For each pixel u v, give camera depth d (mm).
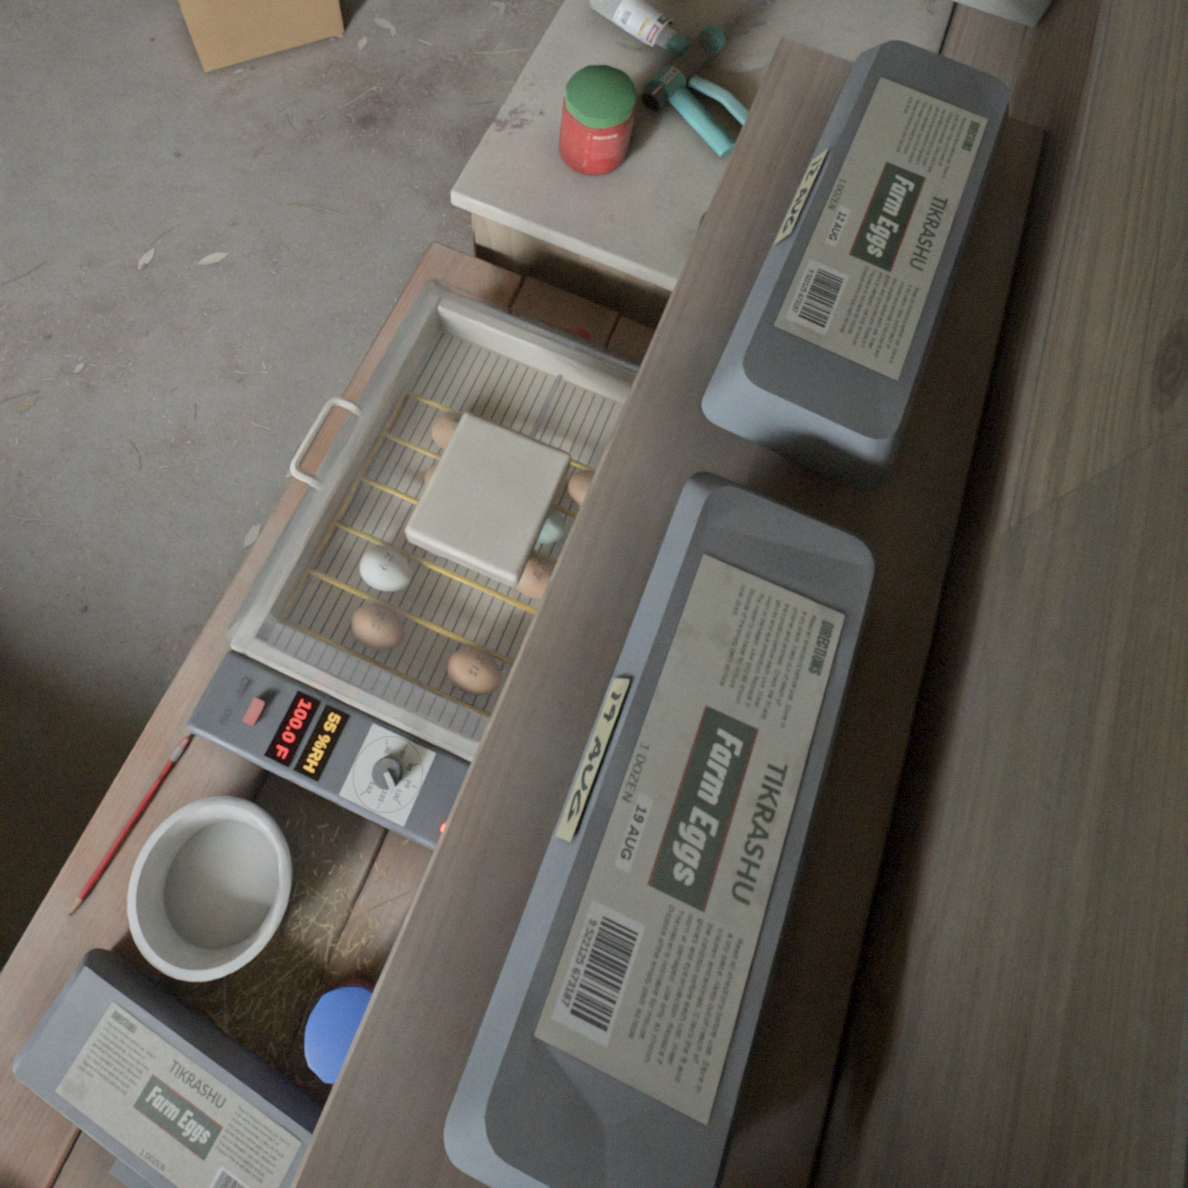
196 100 2445
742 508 490
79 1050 855
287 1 2415
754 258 645
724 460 575
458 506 977
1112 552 385
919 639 532
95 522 1928
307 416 2062
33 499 1942
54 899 964
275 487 1984
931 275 563
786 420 526
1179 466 362
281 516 1160
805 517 490
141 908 927
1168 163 485
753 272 639
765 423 532
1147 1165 247
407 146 2417
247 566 1130
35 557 1889
